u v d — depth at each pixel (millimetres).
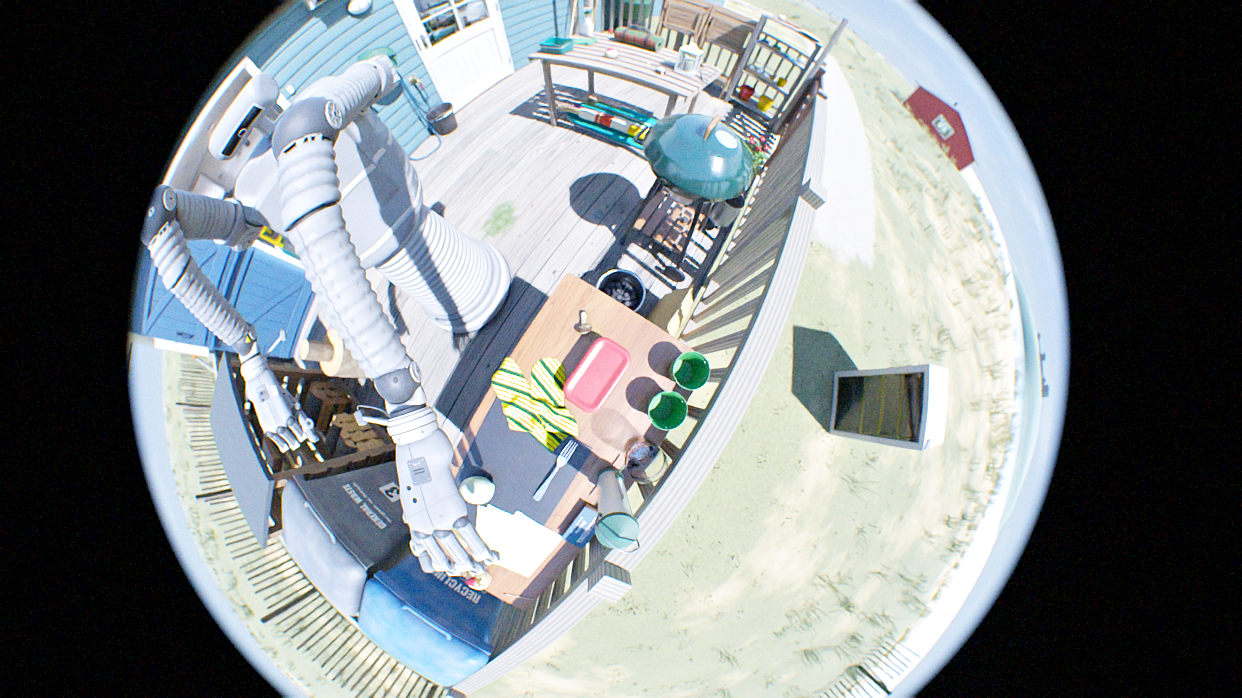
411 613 420
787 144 1206
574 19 1592
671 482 525
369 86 201
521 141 1719
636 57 1023
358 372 1320
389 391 319
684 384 645
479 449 634
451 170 1688
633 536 373
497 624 821
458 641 420
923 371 720
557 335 675
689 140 738
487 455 632
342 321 238
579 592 485
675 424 581
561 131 1733
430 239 862
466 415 1475
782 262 589
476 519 608
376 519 705
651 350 673
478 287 1289
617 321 681
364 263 666
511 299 1557
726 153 734
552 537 610
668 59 1030
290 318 1330
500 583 584
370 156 420
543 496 622
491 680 404
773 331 566
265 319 1044
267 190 215
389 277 875
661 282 1580
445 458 344
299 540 371
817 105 729
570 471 631
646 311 1557
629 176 1675
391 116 1244
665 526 511
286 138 90
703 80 1000
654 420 618
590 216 1631
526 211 1630
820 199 569
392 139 461
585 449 638
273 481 400
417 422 327
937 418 643
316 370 1207
